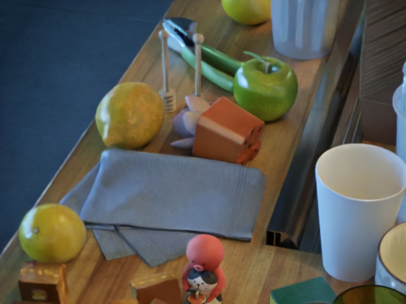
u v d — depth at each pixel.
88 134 1.242
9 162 3.041
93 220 1.093
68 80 3.430
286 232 1.069
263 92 1.228
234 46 1.430
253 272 1.049
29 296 0.981
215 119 1.165
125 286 1.026
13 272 1.037
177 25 1.406
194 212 1.111
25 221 1.010
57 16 3.796
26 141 3.133
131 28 3.738
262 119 1.260
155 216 1.104
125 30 3.724
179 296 0.974
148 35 3.699
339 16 1.513
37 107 3.289
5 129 3.182
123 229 1.089
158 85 1.339
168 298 0.970
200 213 1.110
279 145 1.236
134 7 3.873
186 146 1.194
